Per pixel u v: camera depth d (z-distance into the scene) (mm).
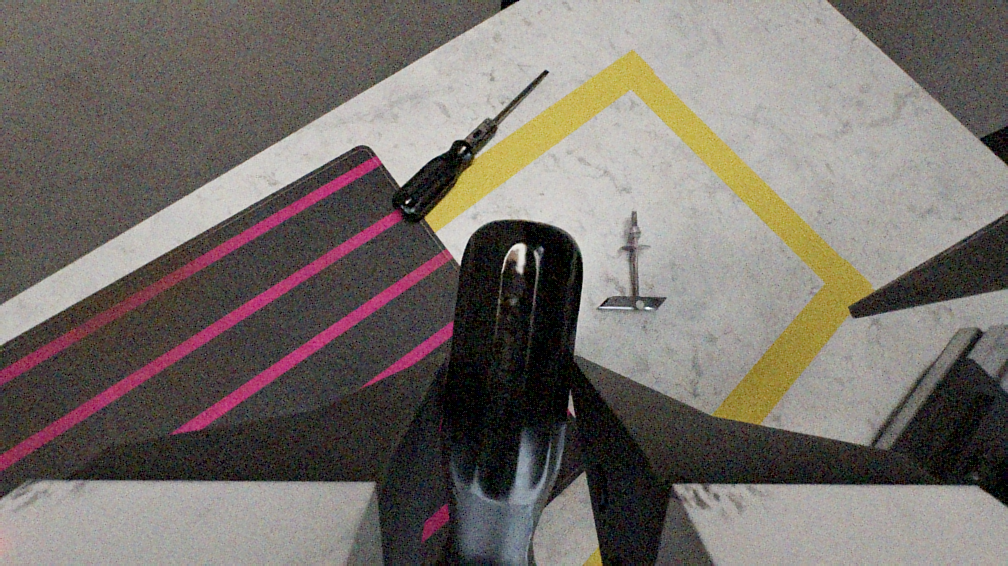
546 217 392
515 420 83
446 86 416
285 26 501
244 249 348
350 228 363
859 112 472
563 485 330
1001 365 372
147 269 335
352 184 374
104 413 305
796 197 432
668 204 412
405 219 371
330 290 348
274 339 333
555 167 407
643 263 392
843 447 55
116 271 335
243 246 348
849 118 468
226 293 337
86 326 319
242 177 367
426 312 353
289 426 57
